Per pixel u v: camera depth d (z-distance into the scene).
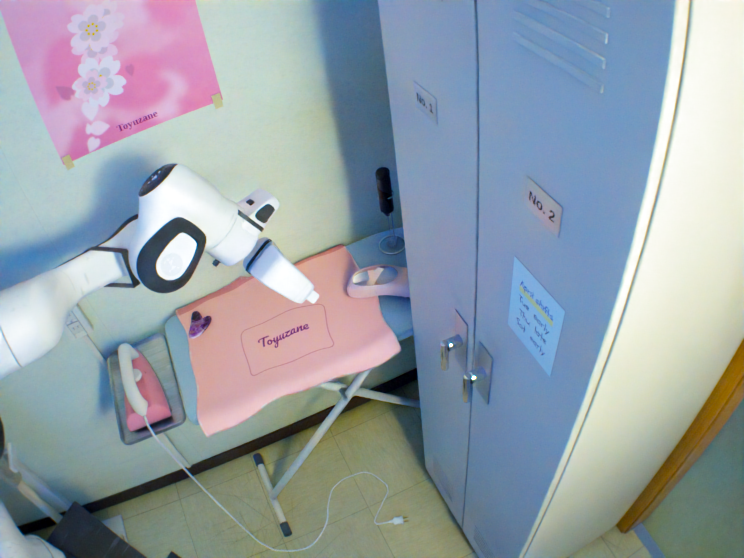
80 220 1.128
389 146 1.371
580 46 0.403
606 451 0.836
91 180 1.084
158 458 1.769
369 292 1.304
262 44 1.067
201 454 1.853
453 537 1.661
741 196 0.494
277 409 1.864
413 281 1.105
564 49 0.426
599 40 0.380
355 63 1.184
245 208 0.853
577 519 1.137
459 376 1.058
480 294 0.811
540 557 1.275
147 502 1.837
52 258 1.149
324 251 1.465
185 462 1.829
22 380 1.313
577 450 0.747
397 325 1.268
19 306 0.646
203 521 1.777
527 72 0.490
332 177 1.358
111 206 1.144
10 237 1.064
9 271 1.111
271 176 1.282
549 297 0.619
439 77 0.661
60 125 0.974
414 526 1.704
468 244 0.783
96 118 1.004
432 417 1.405
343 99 1.232
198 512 1.802
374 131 1.323
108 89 0.979
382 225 1.531
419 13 0.635
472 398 1.033
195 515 1.794
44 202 1.059
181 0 0.933
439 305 1.010
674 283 0.536
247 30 1.034
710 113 0.377
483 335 0.861
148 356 1.313
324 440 1.962
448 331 1.018
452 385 1.126
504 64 0.520
